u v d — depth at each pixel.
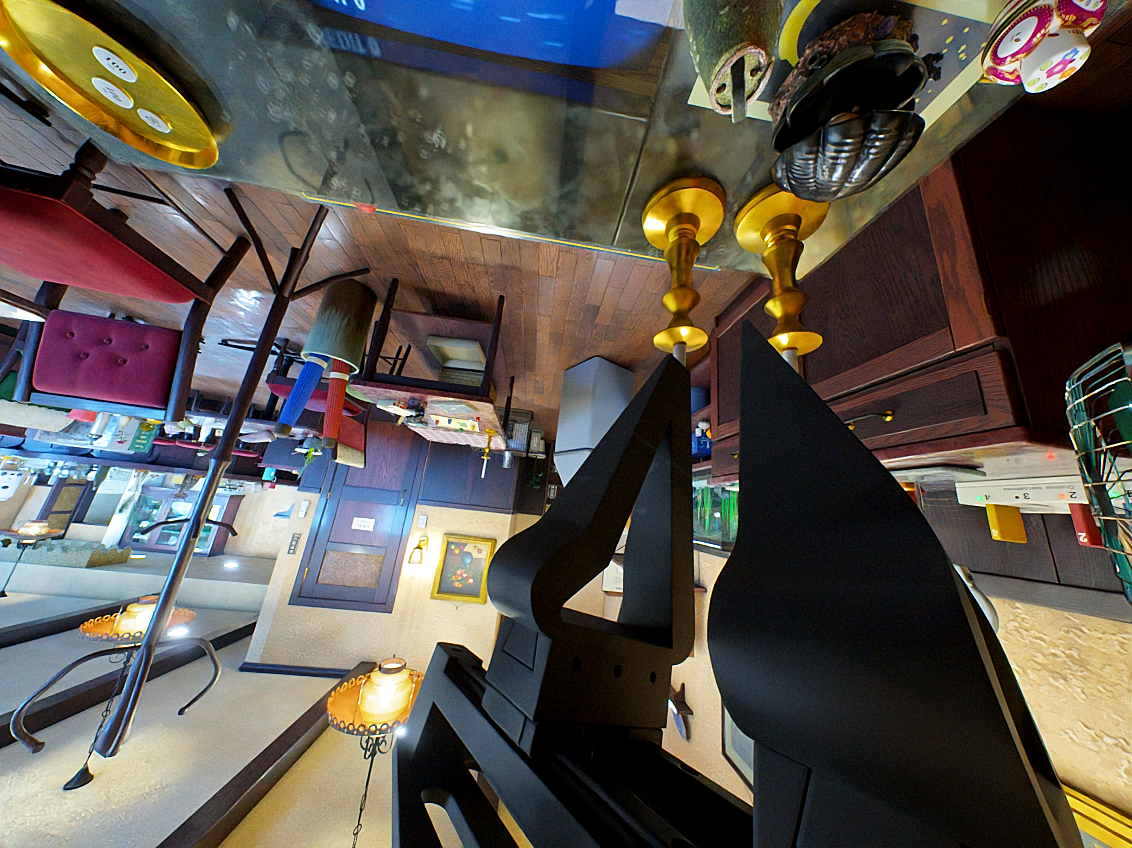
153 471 4.122
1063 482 0.632
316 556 3.171
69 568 4.069
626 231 0.404
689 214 0.345
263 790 1.748
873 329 0.763
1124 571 0.311
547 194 0.368
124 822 1.559
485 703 0.068
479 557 3.312
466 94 0.285
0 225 0.858
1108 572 0.657
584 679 0.064
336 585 3.130
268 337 1.182
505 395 2.480
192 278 1.192
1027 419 0.511
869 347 0.767
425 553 3.281
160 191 1.057
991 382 0.543
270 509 5.840
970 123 0.267
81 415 2.087
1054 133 0.701
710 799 0.056
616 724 0.066
